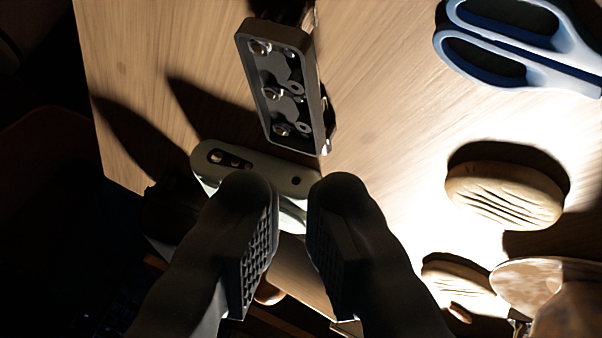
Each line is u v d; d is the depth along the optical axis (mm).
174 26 309
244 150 407
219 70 331
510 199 291
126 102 442
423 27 227
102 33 354
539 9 194
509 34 203
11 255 3973
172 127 447
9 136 1430
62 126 1568
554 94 228
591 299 333
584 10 187
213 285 138
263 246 167
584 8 186
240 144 417
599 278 341
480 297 451
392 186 369
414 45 238
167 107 415
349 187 161
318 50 271
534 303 409
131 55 364
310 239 176
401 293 135
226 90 350
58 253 4154
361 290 146
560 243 338
